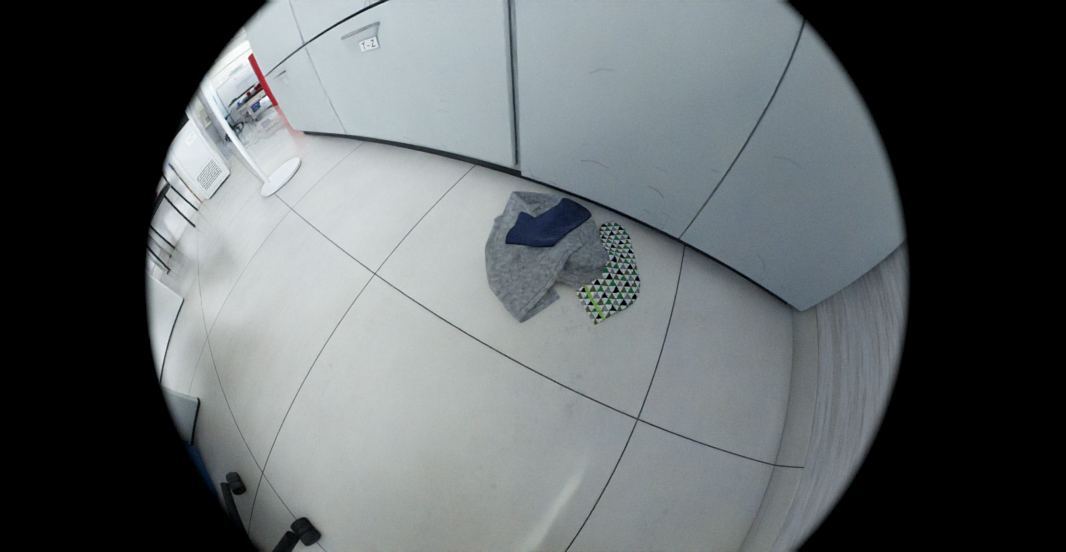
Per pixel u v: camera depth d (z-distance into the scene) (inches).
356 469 11.47
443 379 14.93
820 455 6.38
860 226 6.03
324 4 8.50
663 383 14.48
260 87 67.65
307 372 14.49
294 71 17.91
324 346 15.63
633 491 11.18
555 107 13.82
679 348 15.57
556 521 10.51
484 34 10.72
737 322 16.23
